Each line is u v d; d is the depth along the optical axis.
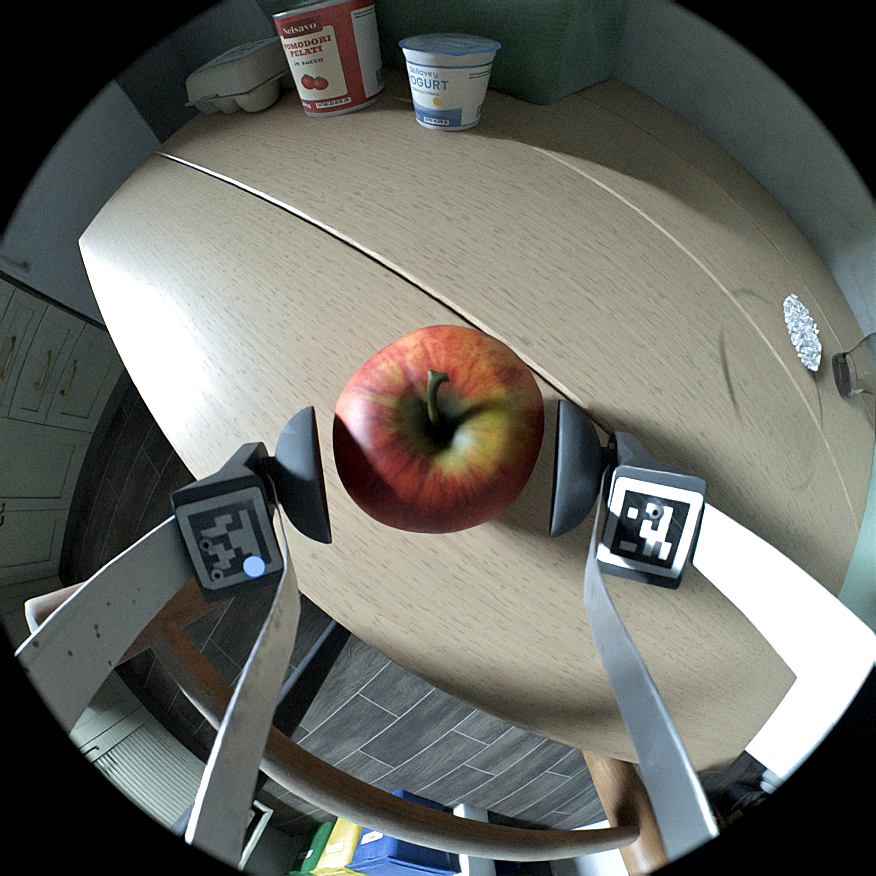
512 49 0.119
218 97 0.138
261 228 0.149
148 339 0.140
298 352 0.139
